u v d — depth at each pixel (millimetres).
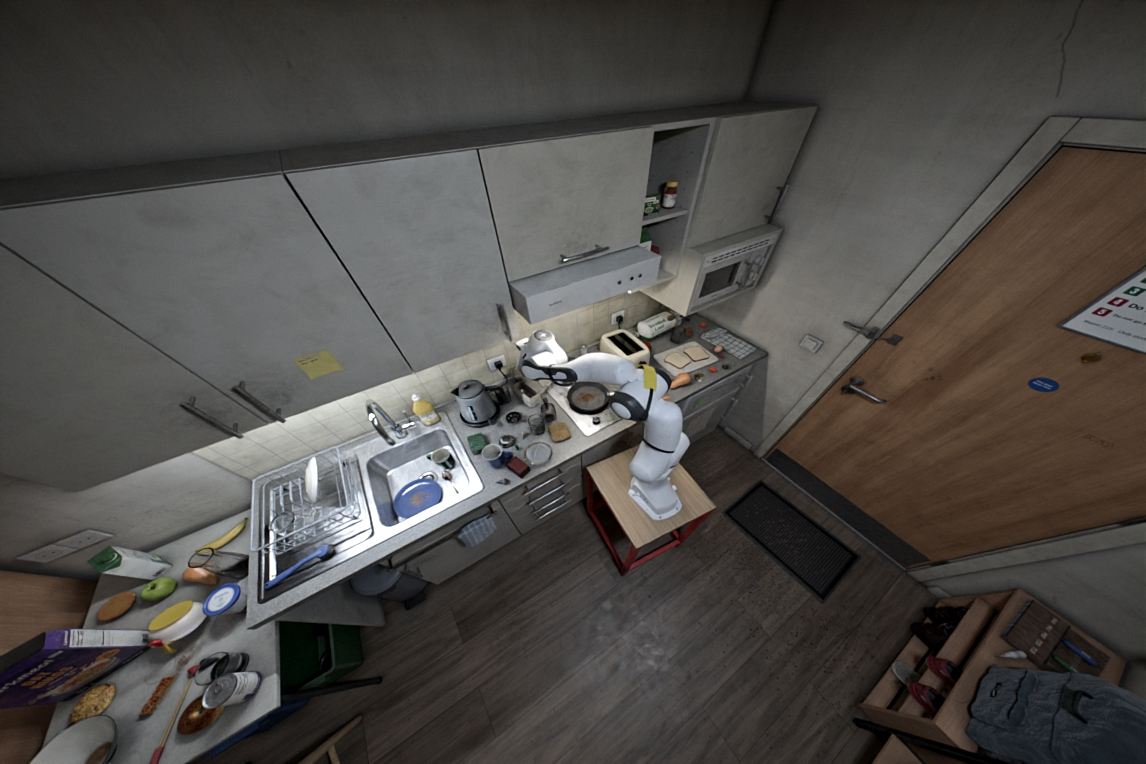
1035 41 796
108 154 660
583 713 1408
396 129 858
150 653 1063
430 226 774
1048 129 828
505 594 1734
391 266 788
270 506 1160
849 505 1865
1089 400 986
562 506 1855
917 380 1319
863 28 1007
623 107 1120
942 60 918
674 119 984
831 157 1213
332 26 697
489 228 850
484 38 830
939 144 991
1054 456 1102
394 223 732
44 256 515
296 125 764
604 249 1042
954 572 1542
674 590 1726
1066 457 1080
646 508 1324
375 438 1468
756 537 1900
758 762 1296
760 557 1829
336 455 1409
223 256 622
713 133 1037
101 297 576
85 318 583
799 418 1867
